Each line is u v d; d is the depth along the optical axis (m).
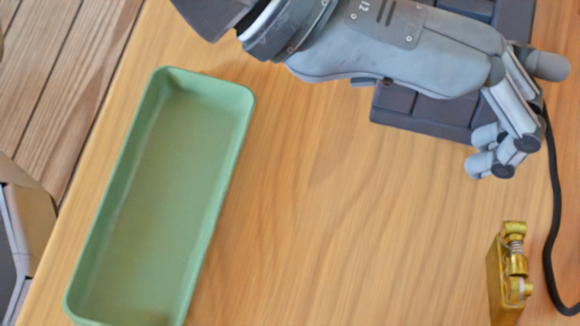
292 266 0.864
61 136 1.793
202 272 0.855
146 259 0.853
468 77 0.691
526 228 0.836
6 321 1.366
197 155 0.899
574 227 0.902
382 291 0.861
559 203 0.904
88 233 0.834
